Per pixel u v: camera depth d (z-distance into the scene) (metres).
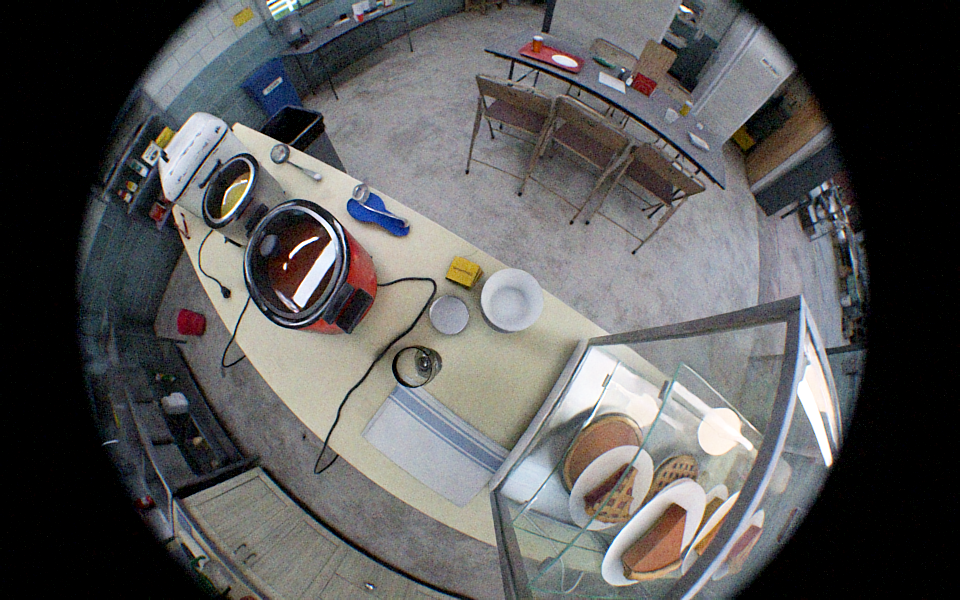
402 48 2.259
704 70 1.787
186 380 1.137
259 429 1.281
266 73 1.254
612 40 1.683
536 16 2.729
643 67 0.981
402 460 0.497
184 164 0.407
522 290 0.510
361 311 0.442
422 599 0.830
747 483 0.065
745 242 1.697
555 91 2.013
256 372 1.376
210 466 0.924
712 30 1.112
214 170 0.521
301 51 1.264
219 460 0.911
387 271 0.600
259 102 1.445
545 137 1.276
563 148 1.805
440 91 1.967
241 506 0.721
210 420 1.088
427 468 0.494
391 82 2.028
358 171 1.729
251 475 0.993
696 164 0.971
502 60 2.152
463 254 0.611
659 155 0.922
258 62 1.185
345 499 1.208
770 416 0.077
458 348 0.563
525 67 2.122
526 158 1.764
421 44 2.278
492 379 0.549
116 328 0.547
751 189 1.892
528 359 0.559
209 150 0.473
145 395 0.613
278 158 0.674
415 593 0.860
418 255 0.610
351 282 0.422
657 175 1.236
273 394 1.350
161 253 1.300
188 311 1.246
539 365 0.556
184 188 0.454
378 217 0.621
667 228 1.668
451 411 0.529
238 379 1.354
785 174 1.229
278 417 1.315
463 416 0.530
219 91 1.041
